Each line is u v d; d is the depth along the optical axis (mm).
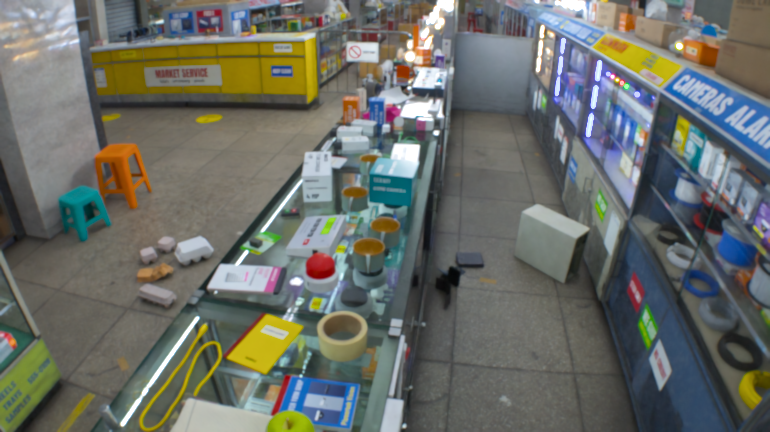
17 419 1503
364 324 885
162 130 5179
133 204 3397
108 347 2077
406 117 2222
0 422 1419
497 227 3188
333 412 737
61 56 2860
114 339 2132
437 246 2970
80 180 3265
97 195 3021
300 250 1153
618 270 2191
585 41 3045
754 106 1160
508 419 1771
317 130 5061
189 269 2709
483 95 5707
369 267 1077
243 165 4170
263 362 846
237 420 702
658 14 2392
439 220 3274
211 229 3140
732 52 1410
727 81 1409
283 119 5448
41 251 2823
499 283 2614
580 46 3113
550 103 4275
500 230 3151
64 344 2058
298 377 805
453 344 2182
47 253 2804
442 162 3486
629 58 2226
